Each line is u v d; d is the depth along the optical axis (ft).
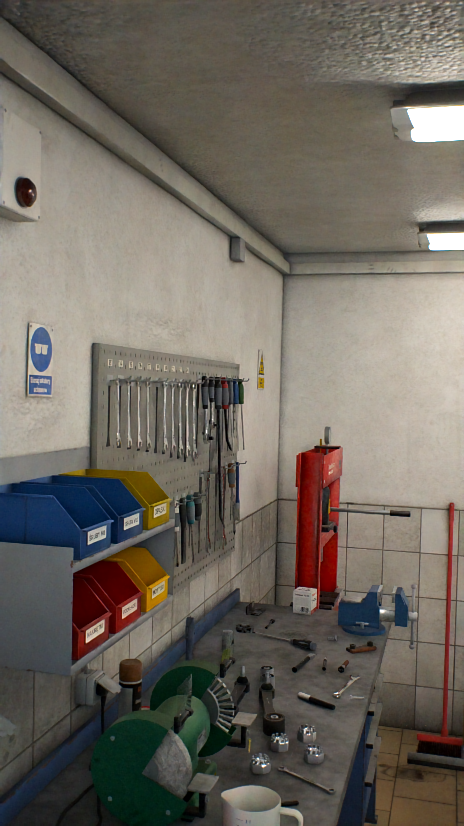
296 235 13.335
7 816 5.844
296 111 7.441
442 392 14.460
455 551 14.462
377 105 7.234
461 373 14.368
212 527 10.886
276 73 6.564
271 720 7.458
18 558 5.257
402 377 14.635
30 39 6.037
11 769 6.126
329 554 14.342
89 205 7.114
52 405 6.577
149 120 7.795
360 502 14.885
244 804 5.490
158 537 7.092
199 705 6.422
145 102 7.306
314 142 8.351
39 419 6.378
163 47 6.119
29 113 6.077
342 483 14.962
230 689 8.608
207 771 6.317
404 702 14.761
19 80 5.796
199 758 6.980
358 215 11.721
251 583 13.454
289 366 15.167
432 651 14.608
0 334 5.790
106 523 5.598
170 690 6.788
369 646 10.055
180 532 9.593
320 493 12.317
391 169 9.281
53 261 6.514
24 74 5.716
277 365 14.906
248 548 13.173
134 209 8.102
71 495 5.815
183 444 9.593
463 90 6.756
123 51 6.210
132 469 8.276
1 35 5.416
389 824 11.470
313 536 12.481
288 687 8.709
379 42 5.937
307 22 5.645
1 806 5.759
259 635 10.536
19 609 5.264
